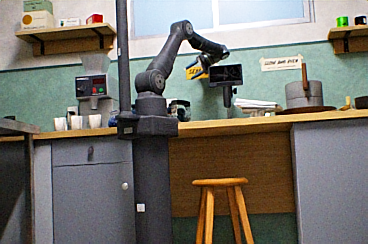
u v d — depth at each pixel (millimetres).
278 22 3227
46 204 2744
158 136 2355
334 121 2548
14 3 3463
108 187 2704
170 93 3226
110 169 2711
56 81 3359
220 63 3192
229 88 2911
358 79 3047
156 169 2337
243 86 3155
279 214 3047
